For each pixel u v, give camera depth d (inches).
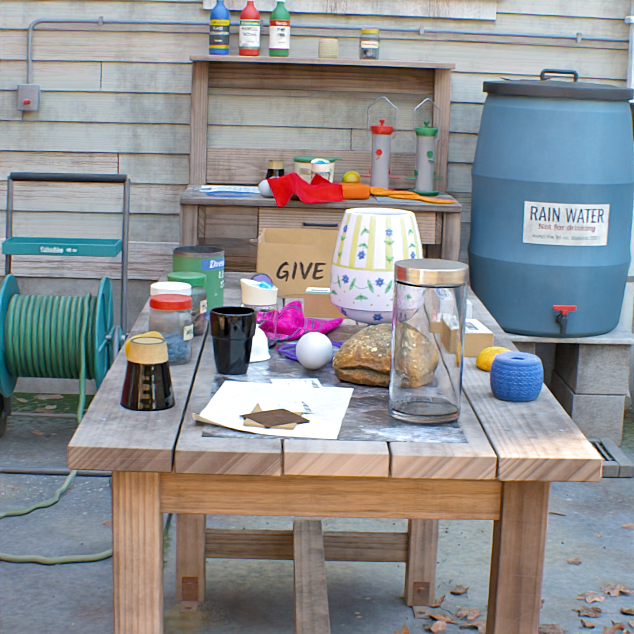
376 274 96.25
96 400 80.58
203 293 105.27
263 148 196.77
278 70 194.59
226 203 178.46
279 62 188.60
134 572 76.80
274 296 95.22
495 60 197.79
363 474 72.11
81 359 165.02
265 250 115.69
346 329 103.77
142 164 199.59
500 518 77.09
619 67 198.38
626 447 185.90
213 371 88.95
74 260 201.22
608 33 197.40
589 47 197.58
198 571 128.06
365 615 127.15
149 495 75.91
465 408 81.61
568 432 76.92
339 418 77.80
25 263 201.12
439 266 77.36
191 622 123.90
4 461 170.38
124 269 177.43
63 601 127.56
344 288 97.41
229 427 75.17
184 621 124.30
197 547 127.58
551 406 82.66
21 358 166.69
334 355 94.70
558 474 72.15
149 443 72.18
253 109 198.39
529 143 175.95
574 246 176.89
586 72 198.32
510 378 82.89
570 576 138.13
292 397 82.55
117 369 88.56
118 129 198.55
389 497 77.11
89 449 71.35
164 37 196.12
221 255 105.94
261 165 197.22
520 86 175.83
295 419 77.14
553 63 198.06
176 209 200.81
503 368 83.13
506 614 77.88
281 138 199.36
